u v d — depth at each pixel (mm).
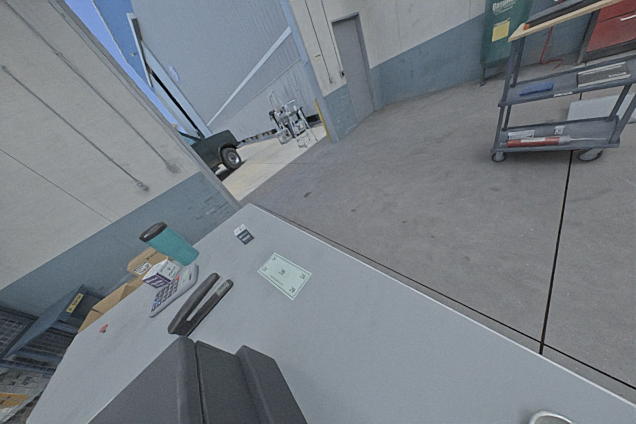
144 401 134
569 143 1269
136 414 129
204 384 147
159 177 2230
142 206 2181
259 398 180
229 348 324
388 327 248
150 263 1996
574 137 1290
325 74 3493
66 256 1881
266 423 163
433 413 178
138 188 2128
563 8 977
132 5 11810
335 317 288
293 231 525
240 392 174
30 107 1578
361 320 269
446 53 3515
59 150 1720
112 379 383
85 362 464
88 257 1982
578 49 2590
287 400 209
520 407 161
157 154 2174
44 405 408
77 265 1943
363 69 4284
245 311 373
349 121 4187
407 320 245
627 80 944
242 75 8655
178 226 2459
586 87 1037
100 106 1823
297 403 227
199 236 2653
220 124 15758
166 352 161
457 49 3382
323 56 3360
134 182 2096
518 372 176
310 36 3130
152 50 14985
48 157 1689
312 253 422
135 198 2130
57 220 1798
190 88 14861
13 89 1512
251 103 9819
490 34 2682
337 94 3786
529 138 1420
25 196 1654
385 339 239
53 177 1730
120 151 1975
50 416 376
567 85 1169
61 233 1831
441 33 3385
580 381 158
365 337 250
